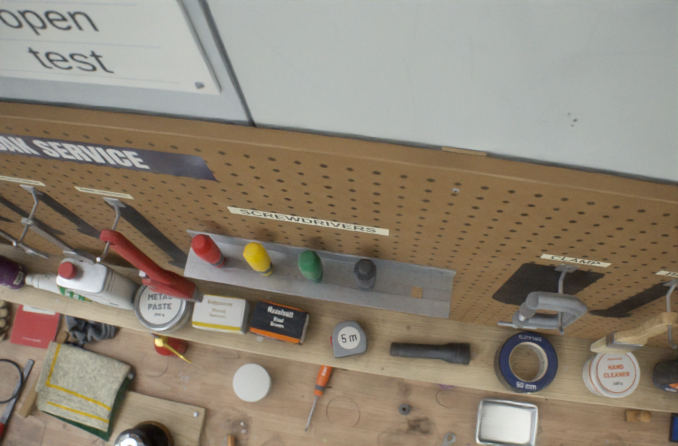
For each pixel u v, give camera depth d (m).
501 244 0.623
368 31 0.348
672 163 0.429
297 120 0.477
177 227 0.791
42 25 0.381
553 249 0.609
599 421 1.347
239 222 0.714
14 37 0.401
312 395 1.412
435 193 0.519
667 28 0.291
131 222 0.811
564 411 1.362
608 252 0.588
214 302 1.132
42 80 0.476
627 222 0.503
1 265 1.122
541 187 0.467
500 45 0.337
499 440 1.346
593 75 0.346
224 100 0.464
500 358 1.066
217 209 0.678
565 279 0.712
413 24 0.334
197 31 0.376
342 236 0.696
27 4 0.358
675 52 0.307
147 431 1.330
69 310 1.192
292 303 1.176
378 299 0.779
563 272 0.668
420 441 1.358
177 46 0.386
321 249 0.769
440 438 1.358
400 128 0.461
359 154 0.476
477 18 0.318
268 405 1.407
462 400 1.388
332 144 0.480
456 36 0.337
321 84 0.417
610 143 0.420
